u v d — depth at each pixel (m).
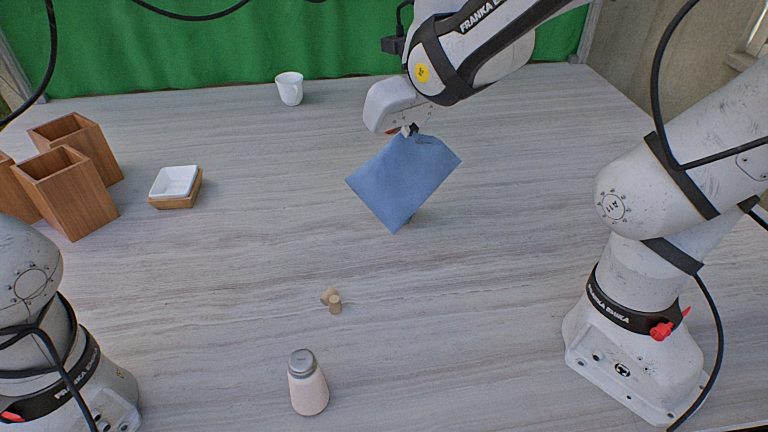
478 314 0.804
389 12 1.463
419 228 0.980
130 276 0.887
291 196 1.073
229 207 1.045
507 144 1.233
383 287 0.855
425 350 0.750
